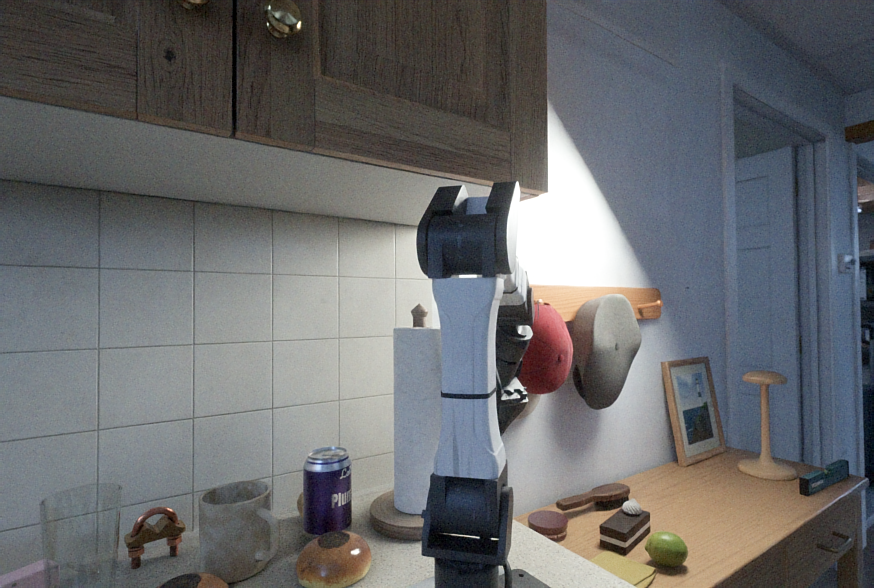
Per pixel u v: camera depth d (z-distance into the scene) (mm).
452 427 449
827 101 2225
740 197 2482
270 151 470
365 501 785
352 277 819
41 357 581
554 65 1140
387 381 853
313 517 632
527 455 1061
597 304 1061
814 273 2221
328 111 471
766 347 2374
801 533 962
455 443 447
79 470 599
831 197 2189
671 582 764
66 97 353
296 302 762
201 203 686
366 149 494
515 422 1042
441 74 553
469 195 658
